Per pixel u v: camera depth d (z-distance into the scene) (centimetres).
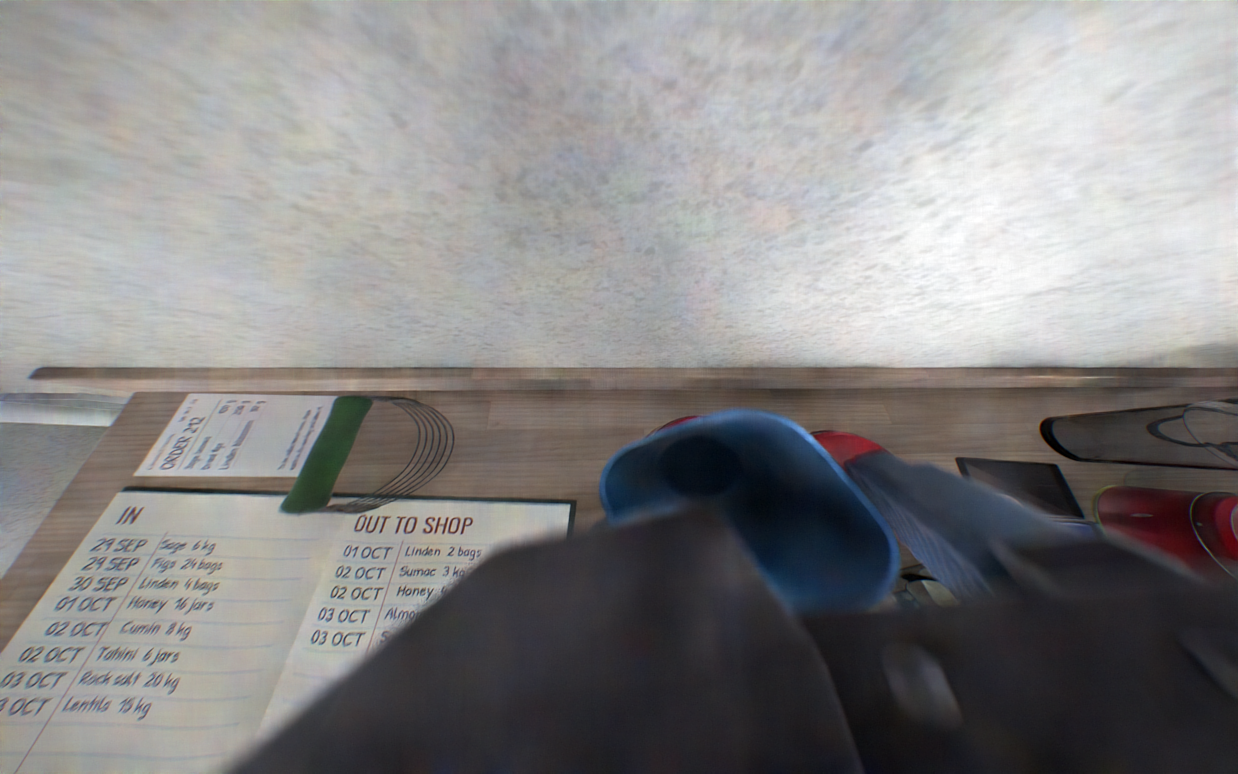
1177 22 5.5
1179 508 26.7
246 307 15.7
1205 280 14.7
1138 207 9.9
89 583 23.0
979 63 6.0
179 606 22.7
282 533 24.8
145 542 24.3
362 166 8.0
